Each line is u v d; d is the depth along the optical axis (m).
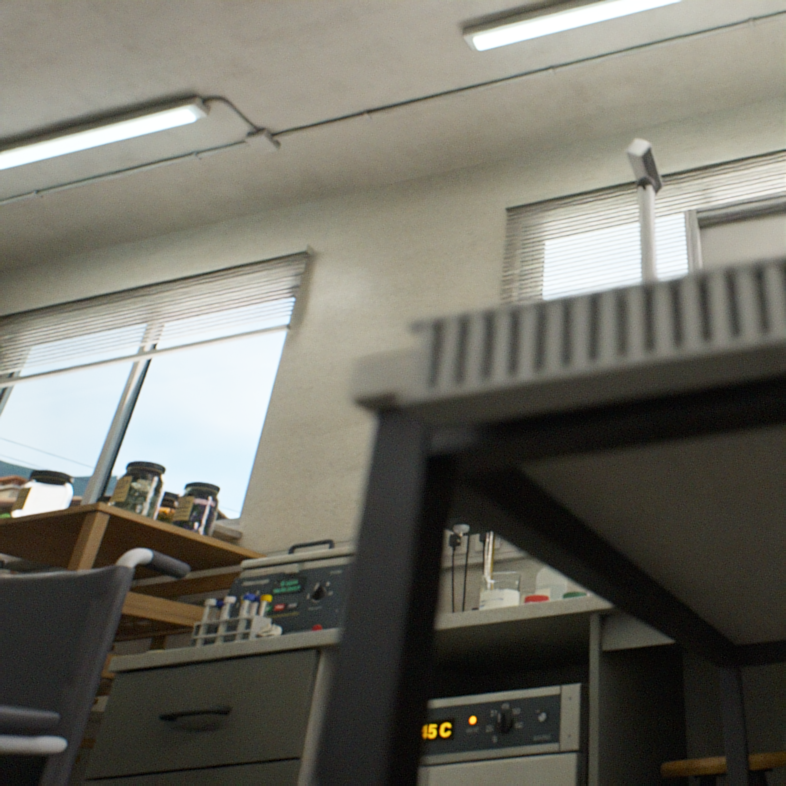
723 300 0.312
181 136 2.990
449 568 2.334
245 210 3.385
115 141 2.985
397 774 0.293
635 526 0.580
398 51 2.730
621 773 1.432
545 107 3.009
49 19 2.515
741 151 2.879
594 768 1.325
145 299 3.218
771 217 1.623
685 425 0.345
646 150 1.008
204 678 1.548
